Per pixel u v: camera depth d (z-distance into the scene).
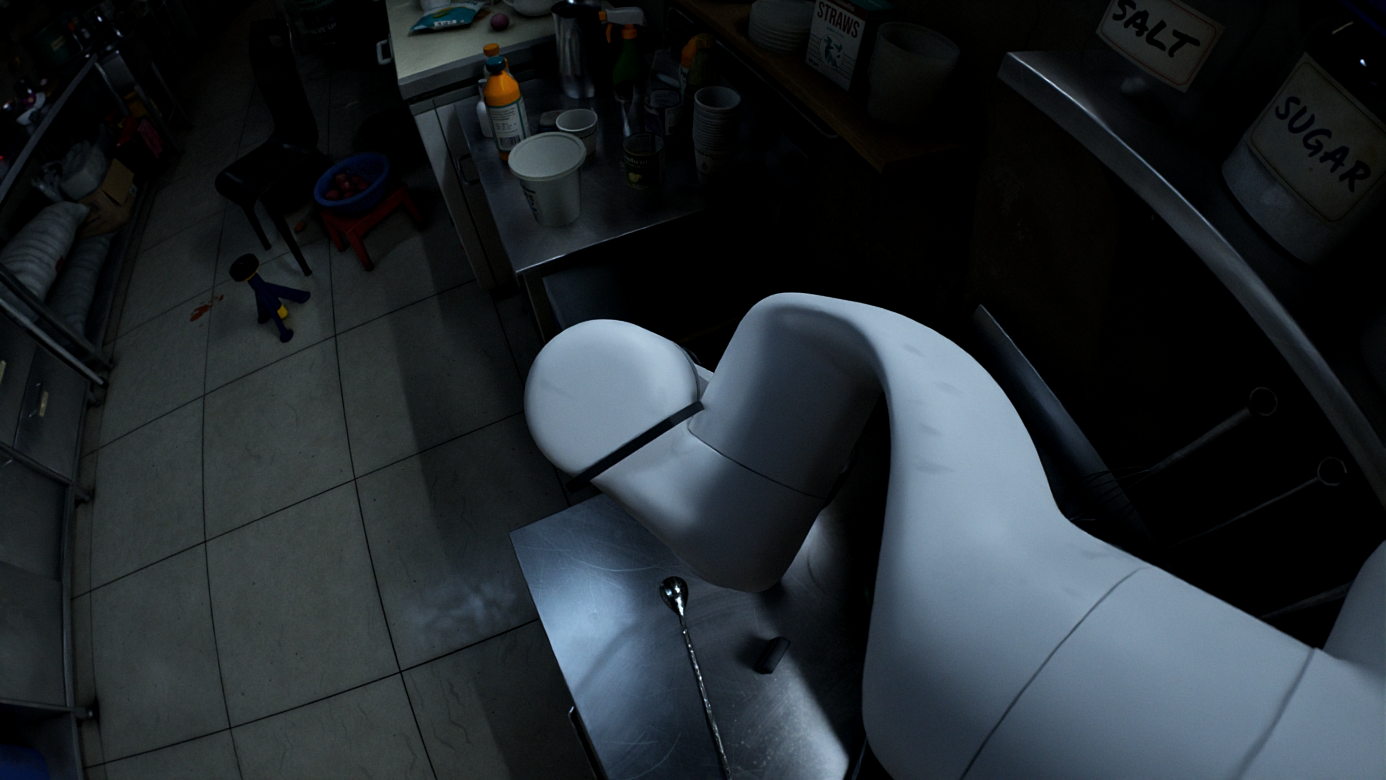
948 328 0.793
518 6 1.209
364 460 1.525
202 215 2.142
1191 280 0.407
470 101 1.131
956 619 0.104
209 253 1.997
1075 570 0.097
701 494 0.227
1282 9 0.226
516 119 0.913
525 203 0.940
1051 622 0.090
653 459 0.233
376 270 1.917
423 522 1.437
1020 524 0.116
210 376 1.664
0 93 1.470
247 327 1.779
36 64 1.744
